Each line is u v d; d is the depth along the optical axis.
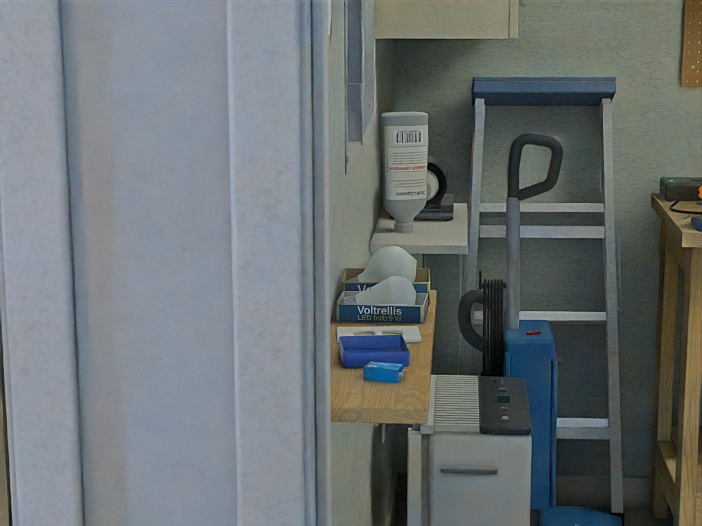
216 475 1.222
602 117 3.720
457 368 4.001
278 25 1.128
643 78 3.794
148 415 1.215
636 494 4.024
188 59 1.149
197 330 1.196
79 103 1.163
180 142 1.164
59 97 1.150
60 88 1.151
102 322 1.201
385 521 3.711
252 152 1.147
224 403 1.208
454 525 3.021
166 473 1.225
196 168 1.167
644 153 3.836
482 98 3.742
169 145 1.165
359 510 2.716
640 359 3.956
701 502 3.498
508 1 2.966
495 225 3.907
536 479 3.480
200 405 1.210
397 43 3.823
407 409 1.642
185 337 1.198
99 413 1.218
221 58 1.147
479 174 3.735
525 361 3.419
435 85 3.839
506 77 3.698
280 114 1.143
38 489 1.226
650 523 3.921
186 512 1.231
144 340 1.202
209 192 1.171
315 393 1.240
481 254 3.927
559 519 3.676
